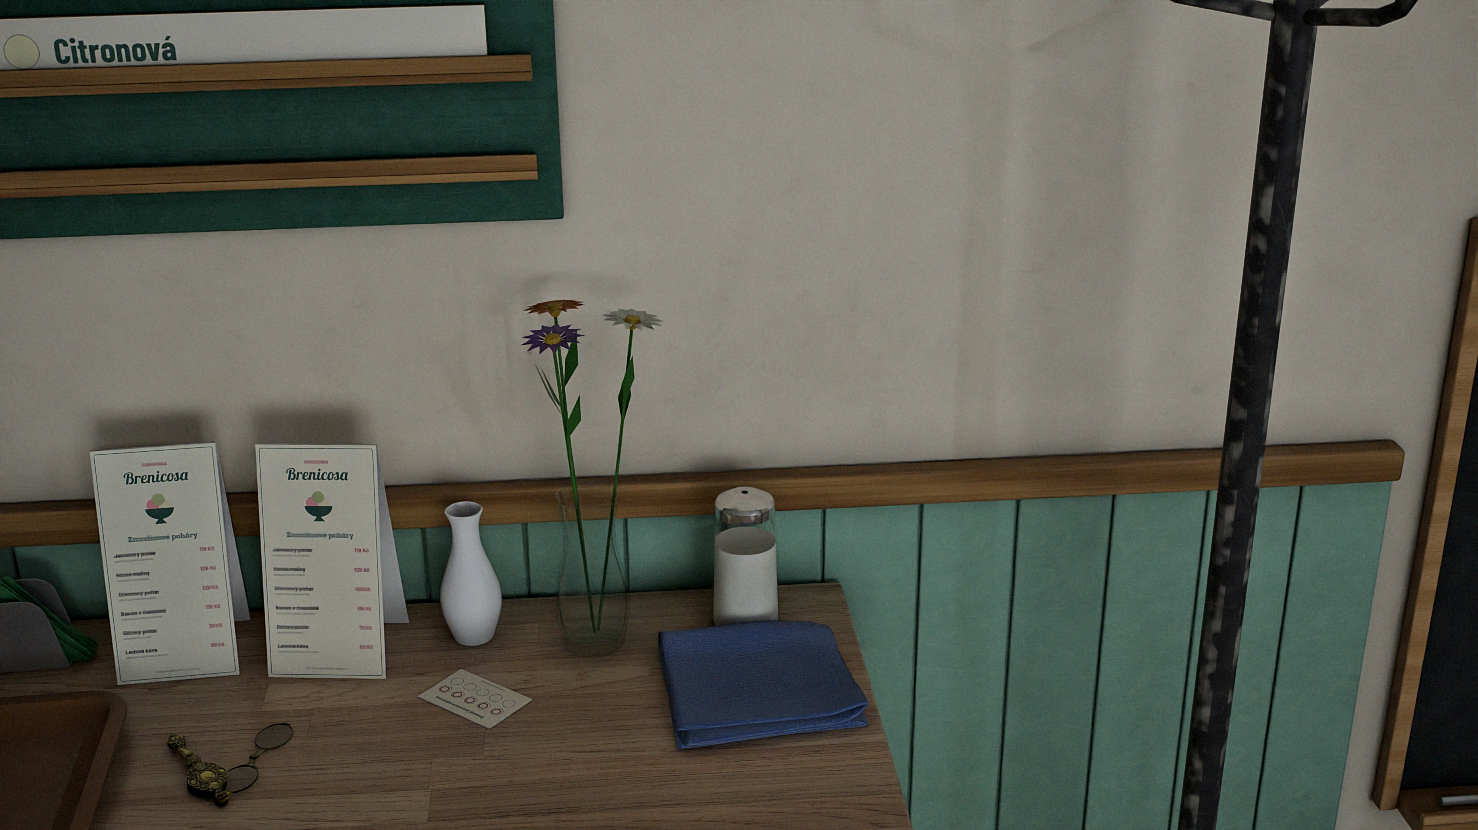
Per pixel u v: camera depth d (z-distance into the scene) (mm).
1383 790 1821
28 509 1553
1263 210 1230
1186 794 1443
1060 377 1613
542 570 1631
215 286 1503
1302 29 1174
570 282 1532
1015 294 1575
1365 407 1655
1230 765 1799
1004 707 1748
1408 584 1743
